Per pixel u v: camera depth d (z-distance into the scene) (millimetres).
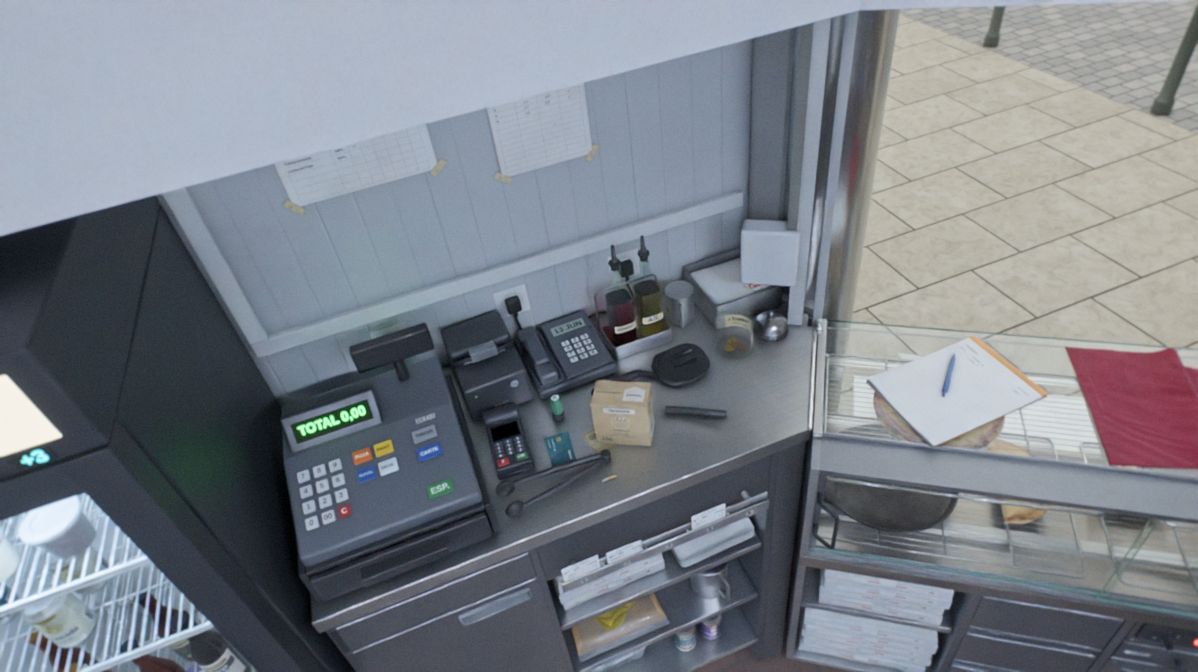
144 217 1222
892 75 5284
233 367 1431
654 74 1544
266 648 1187
